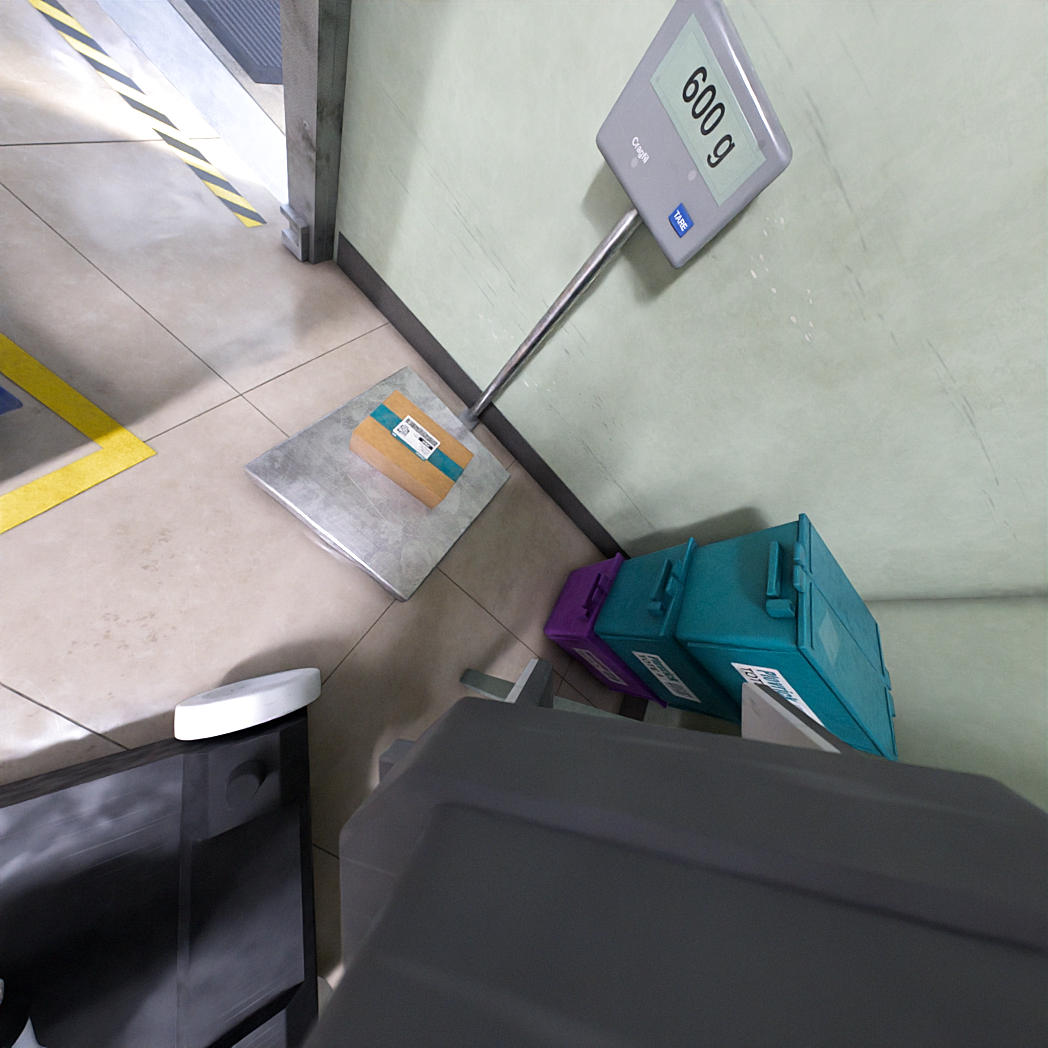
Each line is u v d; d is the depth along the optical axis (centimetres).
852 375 56.5
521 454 112.4
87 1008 37.1
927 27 34.7
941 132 38.1
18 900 36.4
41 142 66.0
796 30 38.3
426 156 65.8
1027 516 57.8
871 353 53.5
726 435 74.1
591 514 115.9
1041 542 59.3
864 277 48.4
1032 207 38.5
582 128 52.3
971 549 65.5
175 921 41.8
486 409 105.9
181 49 86.1
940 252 43.7
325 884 62.4
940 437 56.3
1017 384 48.2
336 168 75.6
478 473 95.7
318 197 77.6
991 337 46.4
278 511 72.9
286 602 69.7
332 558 76.6
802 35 38.3
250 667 64.1
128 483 61.0
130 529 59.7
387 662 77.6
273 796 46.5
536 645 101.6
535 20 47.2
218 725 46.5
